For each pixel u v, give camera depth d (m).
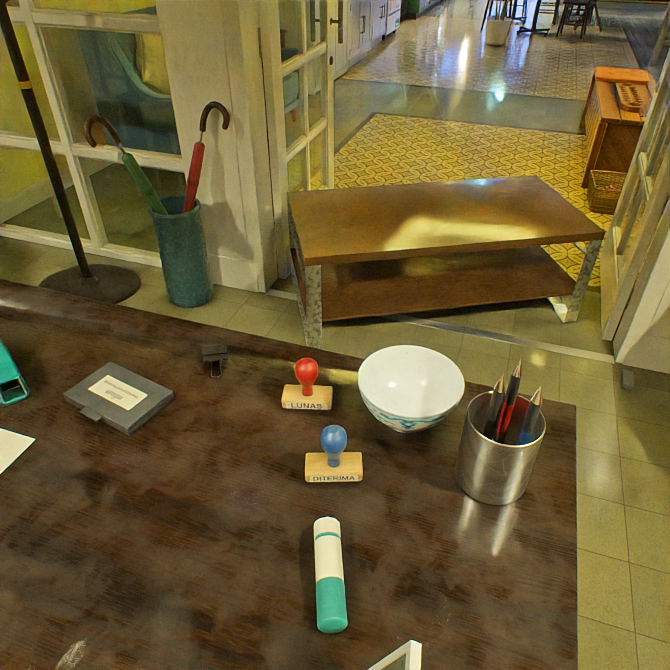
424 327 2.394
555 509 0.554
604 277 2.597
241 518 0.542
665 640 1.366
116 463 0.594
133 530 0.530
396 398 0.662
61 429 0.632
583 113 4.596
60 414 0.651
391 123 4.724
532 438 0.558
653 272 1.960
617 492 1.717
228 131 2.162
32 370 0.712
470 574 0.499
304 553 0.513
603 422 1.955
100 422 0.641
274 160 2.325
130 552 0.512
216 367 0.722
